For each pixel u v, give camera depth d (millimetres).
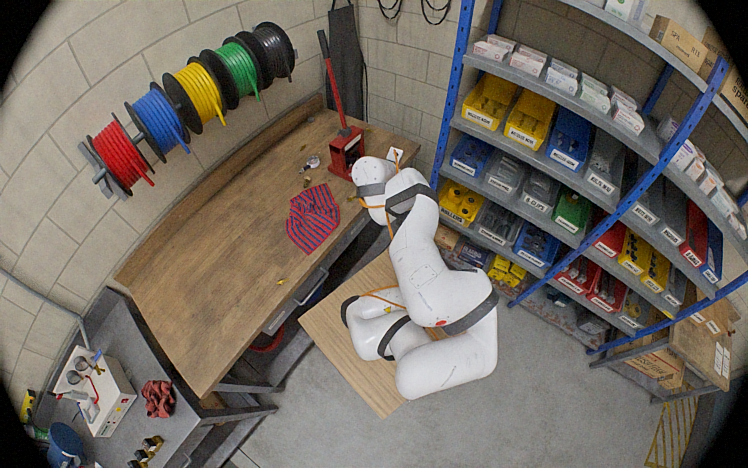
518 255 1351
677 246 661
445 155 1272
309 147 1257
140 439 544
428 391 368
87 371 542
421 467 1201
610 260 949
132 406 608
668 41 292
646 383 1104
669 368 926
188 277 901
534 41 853
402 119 1702
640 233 722
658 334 1030
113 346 721
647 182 592
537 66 673
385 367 853
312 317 947
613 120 598
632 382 1286
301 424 1350
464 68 1178
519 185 1174
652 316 1101
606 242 995
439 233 1801
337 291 1001
